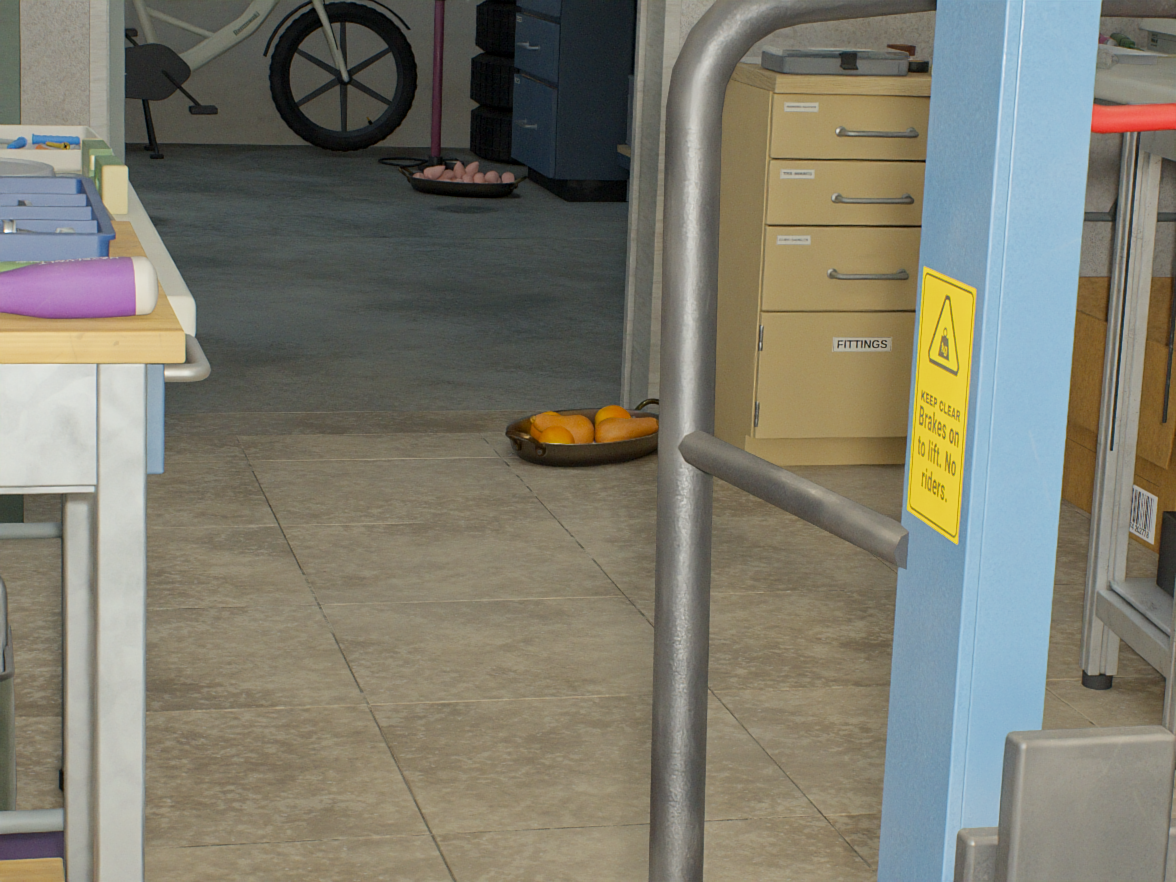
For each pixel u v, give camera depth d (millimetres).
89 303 1458
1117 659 3460
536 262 6947
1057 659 3596
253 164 8838
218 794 2952
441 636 3584
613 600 3793
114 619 1479
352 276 6593
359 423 4899
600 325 6042
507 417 5005
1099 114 1167
